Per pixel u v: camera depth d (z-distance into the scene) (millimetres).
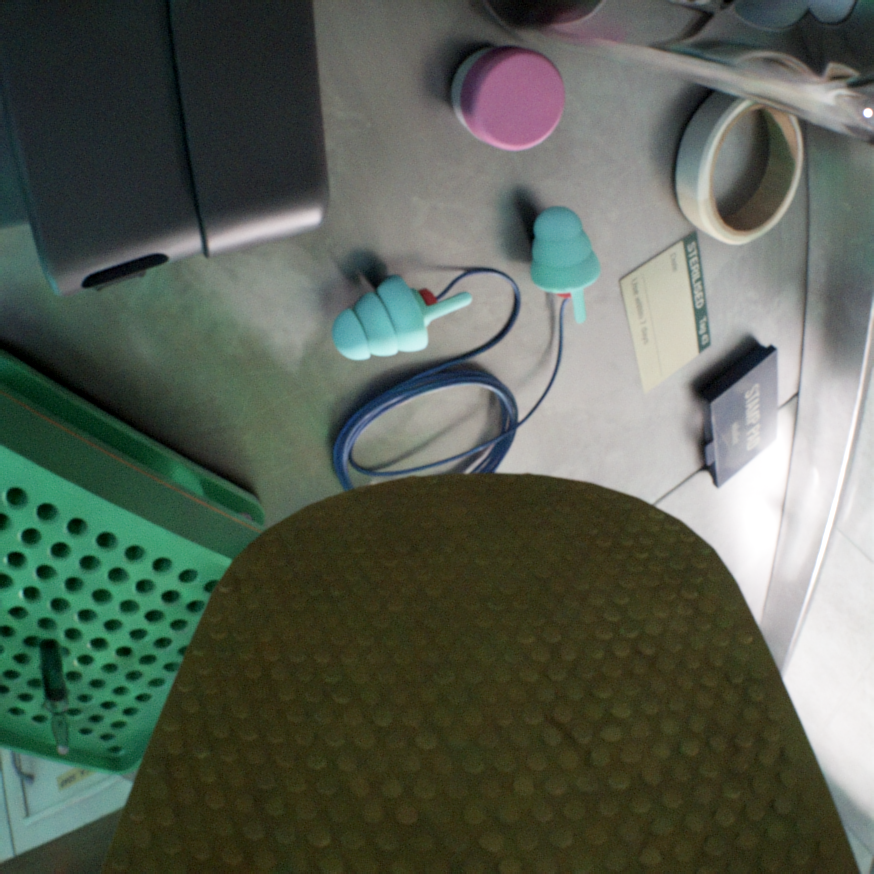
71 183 108
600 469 409
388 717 90
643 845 68
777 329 421
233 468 285
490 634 106
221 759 83
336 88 213
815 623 672
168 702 92
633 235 315
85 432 229
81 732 261
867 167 299
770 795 72
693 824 69
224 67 108
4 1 80
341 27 200
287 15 107
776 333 423
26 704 233
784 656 757
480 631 107
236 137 118
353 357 256
